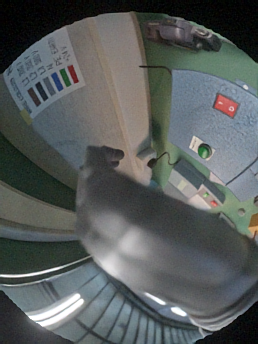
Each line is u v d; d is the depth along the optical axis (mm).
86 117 166
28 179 95
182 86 68
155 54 69
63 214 120
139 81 135
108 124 222
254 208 110
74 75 68
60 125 134
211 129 86
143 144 342
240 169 74
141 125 263
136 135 283
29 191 87
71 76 66
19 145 77
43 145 129
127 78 116
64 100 99
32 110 61
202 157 126
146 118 252
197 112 86
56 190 180
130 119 220
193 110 88
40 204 80
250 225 106
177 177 327
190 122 109
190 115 99
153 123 327
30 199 65
